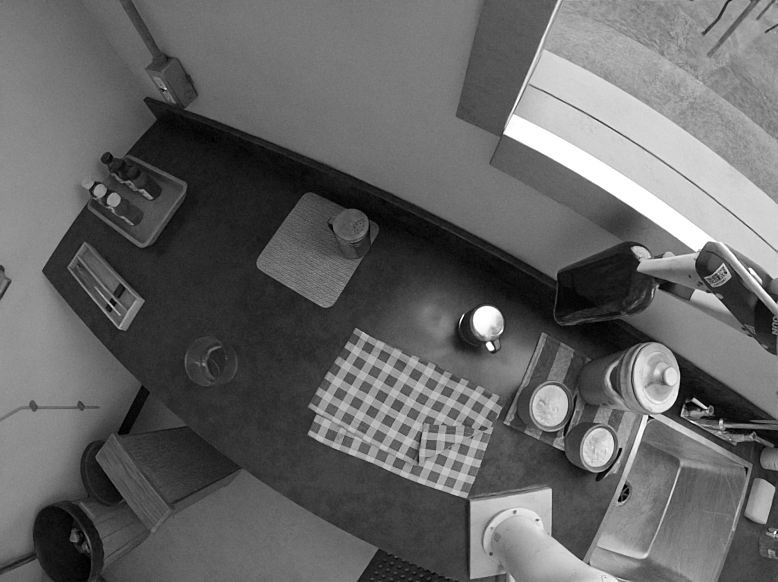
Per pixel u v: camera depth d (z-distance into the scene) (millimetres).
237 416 576
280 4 325
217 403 582
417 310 653
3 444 638
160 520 705
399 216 659
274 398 591
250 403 586
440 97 367
